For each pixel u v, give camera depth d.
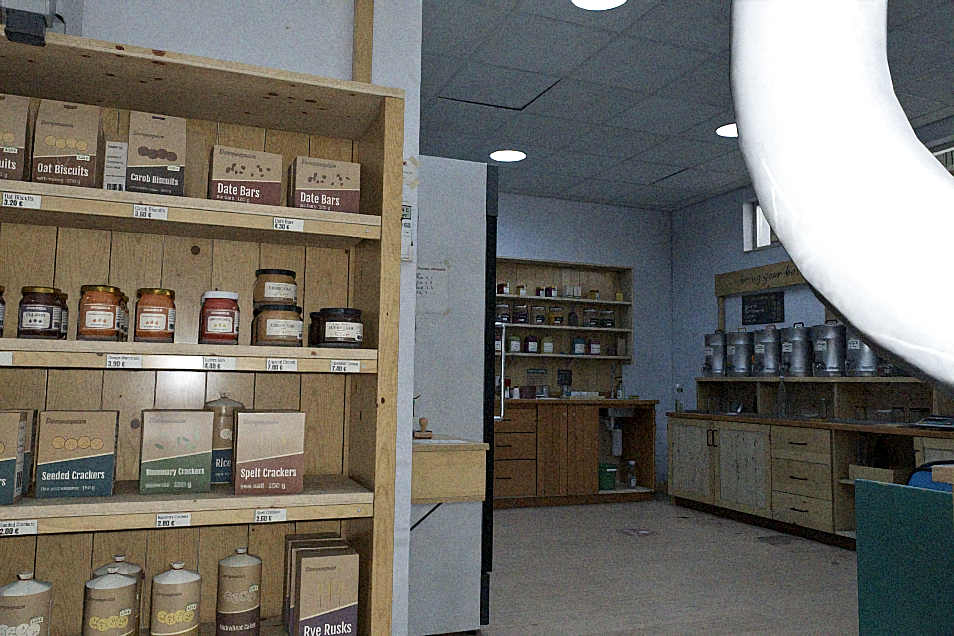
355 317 1.620
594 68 4.218
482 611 3.068
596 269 7.264
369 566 1.582
